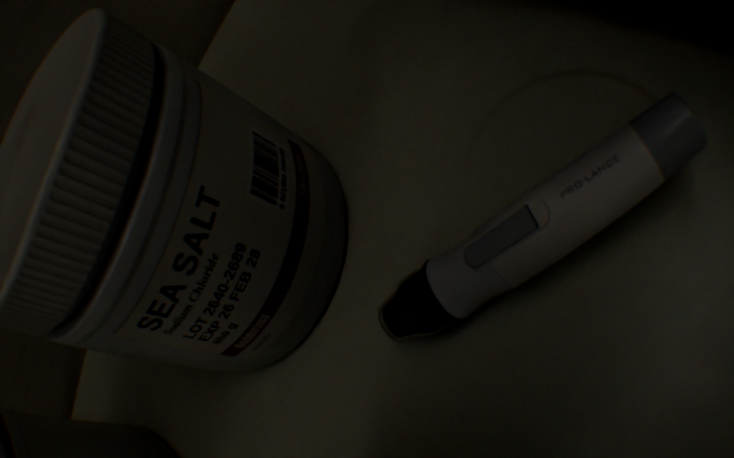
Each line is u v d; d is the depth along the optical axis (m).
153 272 0.100
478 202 0.136
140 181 0.094
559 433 0.104
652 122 0.087
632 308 0.103
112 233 0.092
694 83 0.107
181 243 0.103
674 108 0.083
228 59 0.236
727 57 0.101
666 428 0.089
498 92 0.143
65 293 0.087
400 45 0.171
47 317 0.089
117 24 0.096
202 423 0.169
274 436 0.149
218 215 0.110
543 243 0.101
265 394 0.157
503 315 0.122
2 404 0.210
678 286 0.098
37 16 0.183
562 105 0.129
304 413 0.146
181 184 0.101
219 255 0.112
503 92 0.142
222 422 0.164
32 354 0.226
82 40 0.095
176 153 0.100
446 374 0.126
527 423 0.109
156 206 0.096
